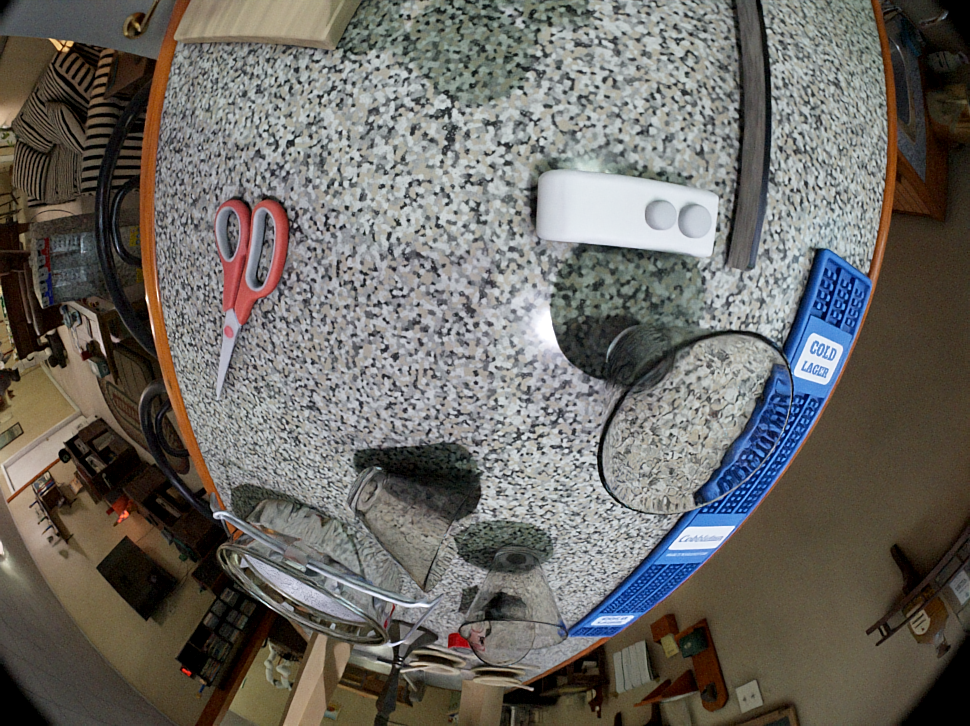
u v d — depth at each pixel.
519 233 0.169
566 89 0.136
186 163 0.172
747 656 0.512
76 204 1.353
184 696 0.791
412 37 0.132
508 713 1.615
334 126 0.157
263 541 0.230
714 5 0.093
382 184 0.168
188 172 0.174
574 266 0.172
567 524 0.250
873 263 0.124
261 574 0.315
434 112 0.149
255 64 0.141
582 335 0.186
